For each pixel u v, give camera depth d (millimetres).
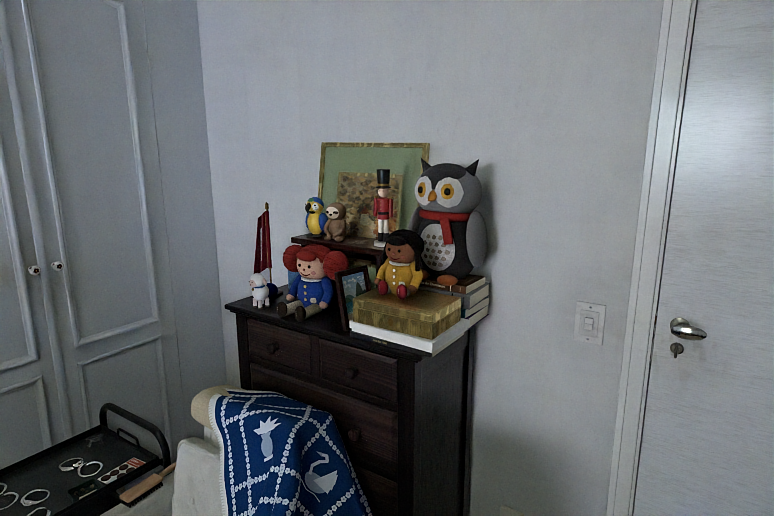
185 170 2162
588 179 1393
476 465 1774
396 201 1703
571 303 1483
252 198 2151
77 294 1861
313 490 1340
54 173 1743
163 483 1606
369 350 1415
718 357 1303
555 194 1449
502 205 1543
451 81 1559
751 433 1295
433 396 1480
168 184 2105
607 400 1478
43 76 1688
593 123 1360
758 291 1231
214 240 2329
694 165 1254
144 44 1952
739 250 1236
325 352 1504
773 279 1210
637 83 1287
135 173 1983
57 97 1729
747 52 1159
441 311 1307
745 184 1205
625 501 1492
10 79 1609
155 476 1590
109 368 1995
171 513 1588
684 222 1288
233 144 2153
